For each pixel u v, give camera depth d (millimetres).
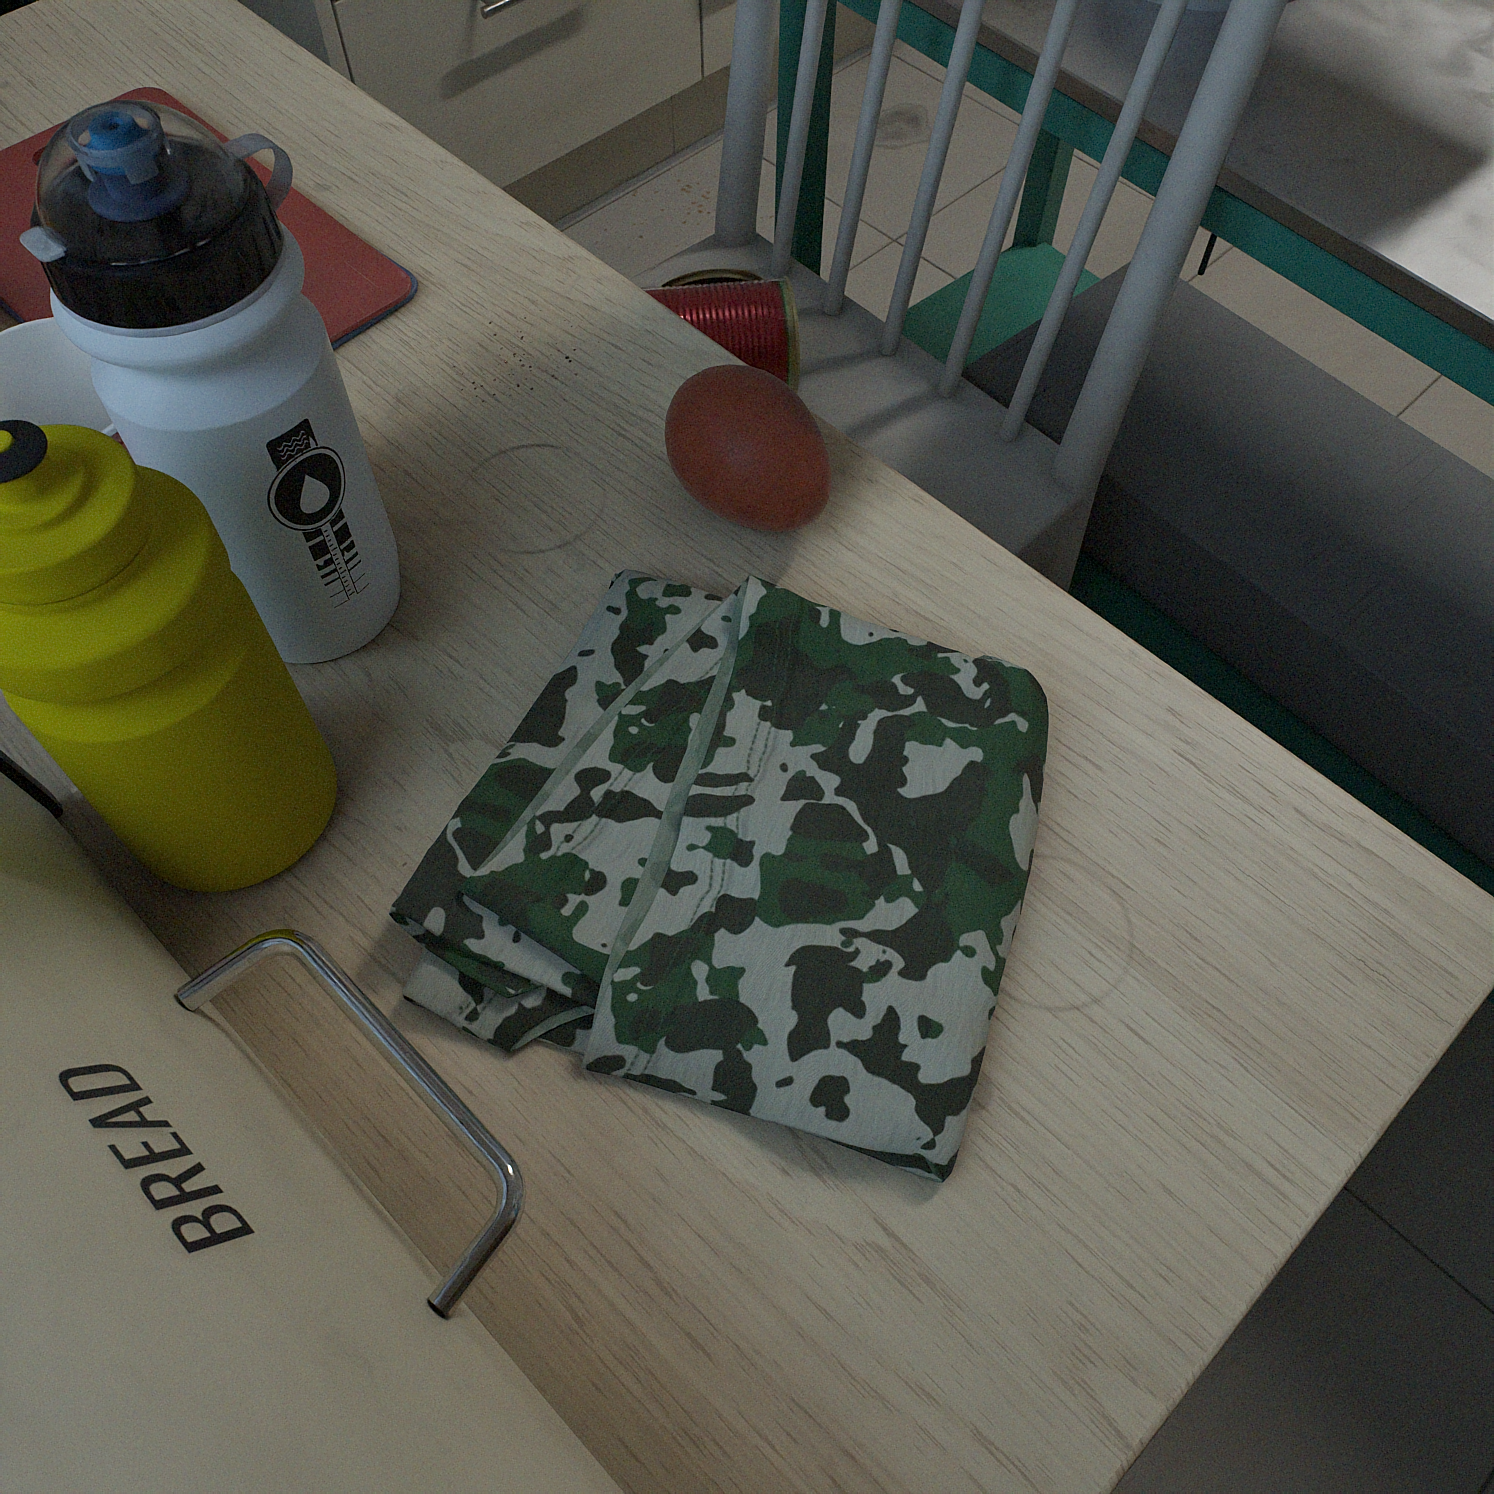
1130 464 1148
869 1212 404
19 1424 242
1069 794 484
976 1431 373
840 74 2017
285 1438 266
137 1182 299
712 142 1922
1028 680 477
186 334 376
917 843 450
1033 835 459
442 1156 412
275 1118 367
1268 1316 1079
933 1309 390
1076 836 475
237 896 459
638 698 490
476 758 490
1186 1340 386
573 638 520
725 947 430
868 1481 366
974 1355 383
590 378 598
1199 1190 409
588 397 591
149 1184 298
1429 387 1667
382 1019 377
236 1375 272
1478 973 448
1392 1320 1079
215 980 385
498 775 463
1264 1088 426
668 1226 401
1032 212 1435
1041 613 529
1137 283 817
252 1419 265
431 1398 302
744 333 925
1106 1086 426
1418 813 1081
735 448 506
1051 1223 403
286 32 1379
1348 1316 1080
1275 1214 405
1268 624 1093
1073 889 463
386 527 497
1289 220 787
